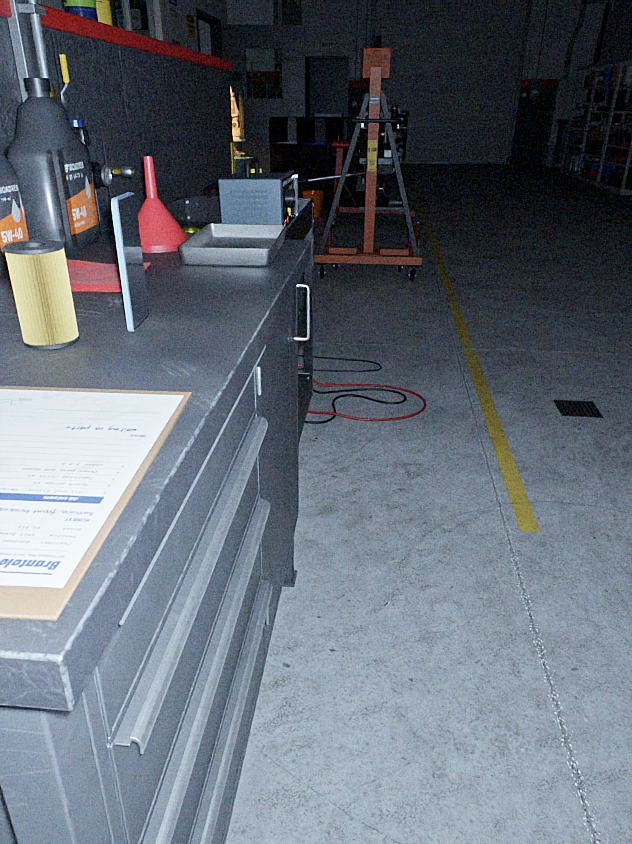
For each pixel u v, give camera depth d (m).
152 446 0.538
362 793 1.215
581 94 13.318
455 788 1.226
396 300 4.334
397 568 1.804
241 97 6.139
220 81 2.956
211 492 0.798
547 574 1.785
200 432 0.580
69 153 1.222
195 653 0.762
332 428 2.592
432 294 4.476
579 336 3.656
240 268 1.153
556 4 13.300
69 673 0.345
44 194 1.192
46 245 0.731
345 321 3.901
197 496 0.733
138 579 0.441
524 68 13.838
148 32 6.491
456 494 2.152
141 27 6.530
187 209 2.259
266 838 1.141
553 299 4.364
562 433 2.562
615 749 1.304
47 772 0.427
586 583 1.753
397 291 4.547
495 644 1.551
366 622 1.614
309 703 1.395
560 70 13.787
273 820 1.169
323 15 13.805
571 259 5.519
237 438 0.935
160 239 1.275
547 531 1.967
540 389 2.963
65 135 1.223
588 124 11.339
